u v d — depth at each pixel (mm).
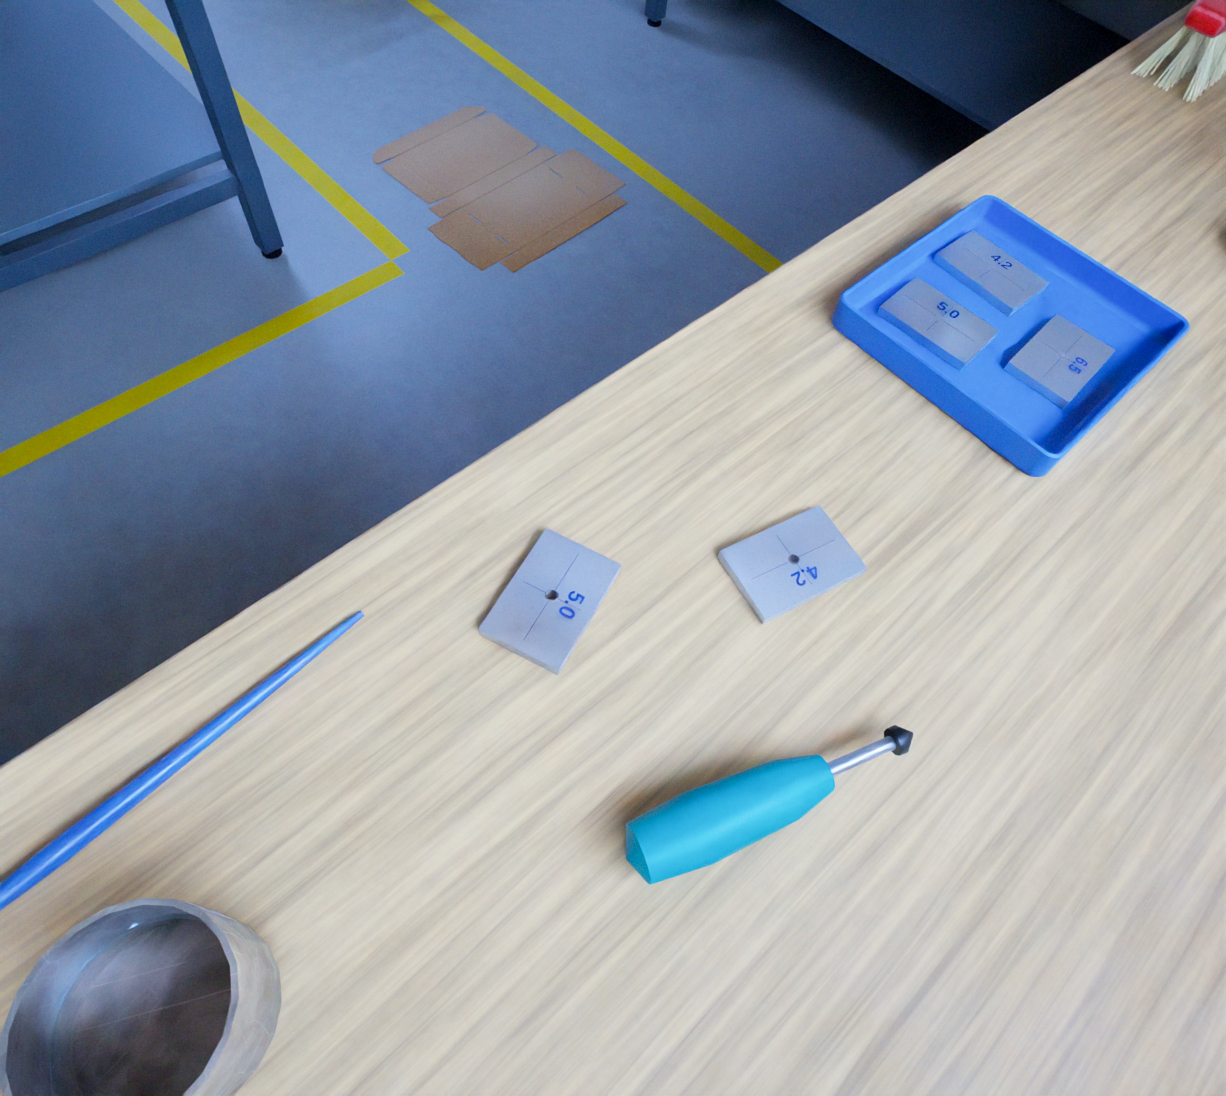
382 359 1604
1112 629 398
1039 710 373
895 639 384
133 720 333
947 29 2025
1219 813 356
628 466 420
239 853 311
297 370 1571
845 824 338
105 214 1735
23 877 293
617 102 2110
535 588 373
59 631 1268
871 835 337
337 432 1506
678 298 1765
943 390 448
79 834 302
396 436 1514
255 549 1371
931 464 439
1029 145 601
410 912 307
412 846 319
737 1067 291
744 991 304
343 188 1846
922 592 398
